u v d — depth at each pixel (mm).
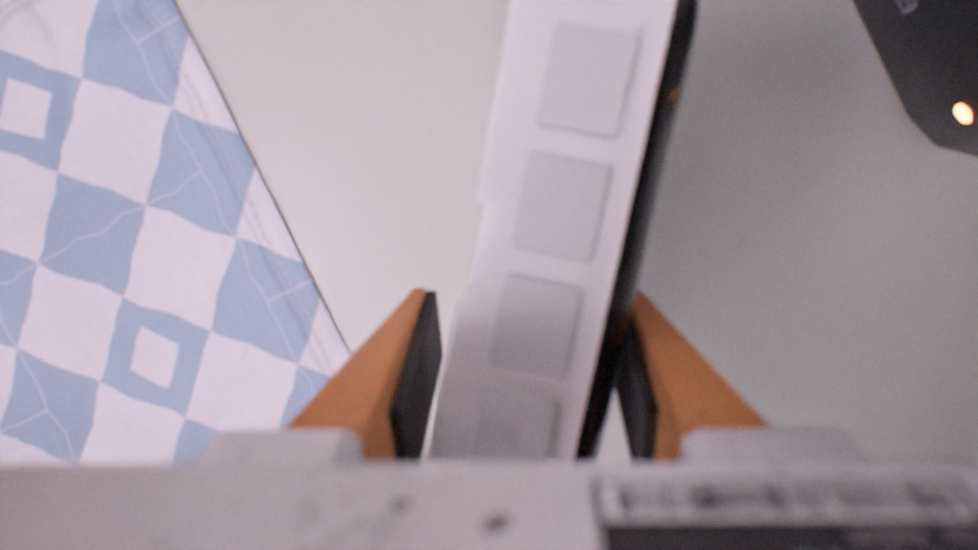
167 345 160
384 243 149
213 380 159
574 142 75
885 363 137
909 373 137
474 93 142
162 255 157
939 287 134
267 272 153
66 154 157
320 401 71
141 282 158
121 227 157
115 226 157
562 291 77
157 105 152
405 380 81
